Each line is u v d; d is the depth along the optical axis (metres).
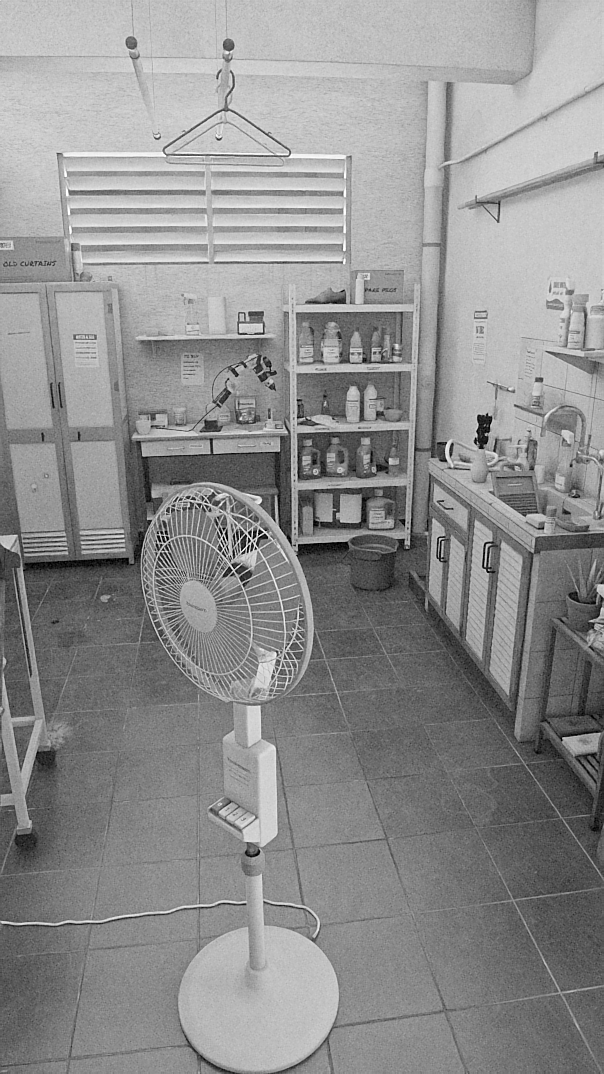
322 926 1.927
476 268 4.023
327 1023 1.635
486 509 2.882
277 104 4.206
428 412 4.789
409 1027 1.644
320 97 4.224
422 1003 1.703
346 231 4.524
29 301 3.979
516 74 3.240
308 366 4.325
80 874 2.106
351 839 2.245
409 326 4.736
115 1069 1.549
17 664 3.339
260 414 4.790
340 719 2.893
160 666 3.319
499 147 3.612
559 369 3.123
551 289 3.163
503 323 3.703
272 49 3.036
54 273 4.007
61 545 4.462
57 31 2.905
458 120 4.152
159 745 2.730
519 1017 1.661
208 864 2.147
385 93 4.263
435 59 3.132
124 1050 1.592
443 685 3.138
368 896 2.025
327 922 1.939
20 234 4.244
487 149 3.764
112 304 4.073
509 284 3.601
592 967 1.785
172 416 4.716
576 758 2.624
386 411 4.634
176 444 4.348
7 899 2.012
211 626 1.277
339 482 4.586
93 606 3.969
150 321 4.507
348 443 4.936
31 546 4.420
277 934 1.866
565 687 2.673
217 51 3.010
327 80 4.199
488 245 3.835
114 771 2.578
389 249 4.561
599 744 2.269
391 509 4.831
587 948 1.841
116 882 2.078
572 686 2.676
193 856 2.178
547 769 2.566
